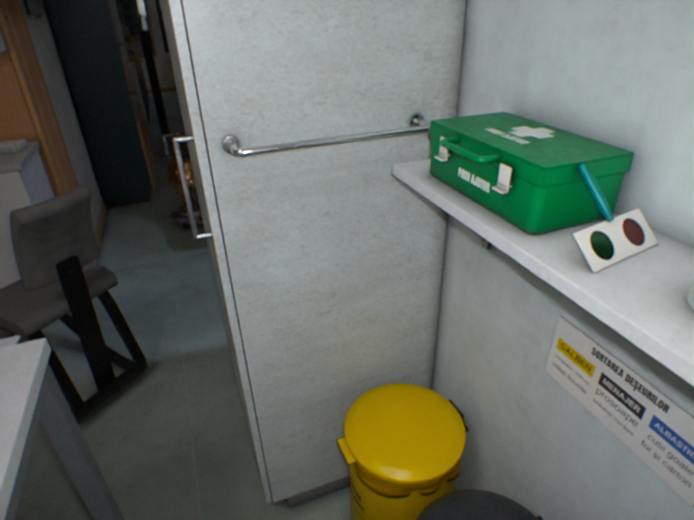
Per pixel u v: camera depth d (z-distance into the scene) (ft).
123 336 5.842
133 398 5.955
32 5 7.950
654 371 2.115
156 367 6.457
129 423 5.597
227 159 2.752
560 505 2.971
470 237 3.345
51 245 4.588
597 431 2.533
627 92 1.961
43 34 8.747
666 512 2.195
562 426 2.804
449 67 2.994
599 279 1.641
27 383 2.313
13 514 1.914
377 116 2.973
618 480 2.454
